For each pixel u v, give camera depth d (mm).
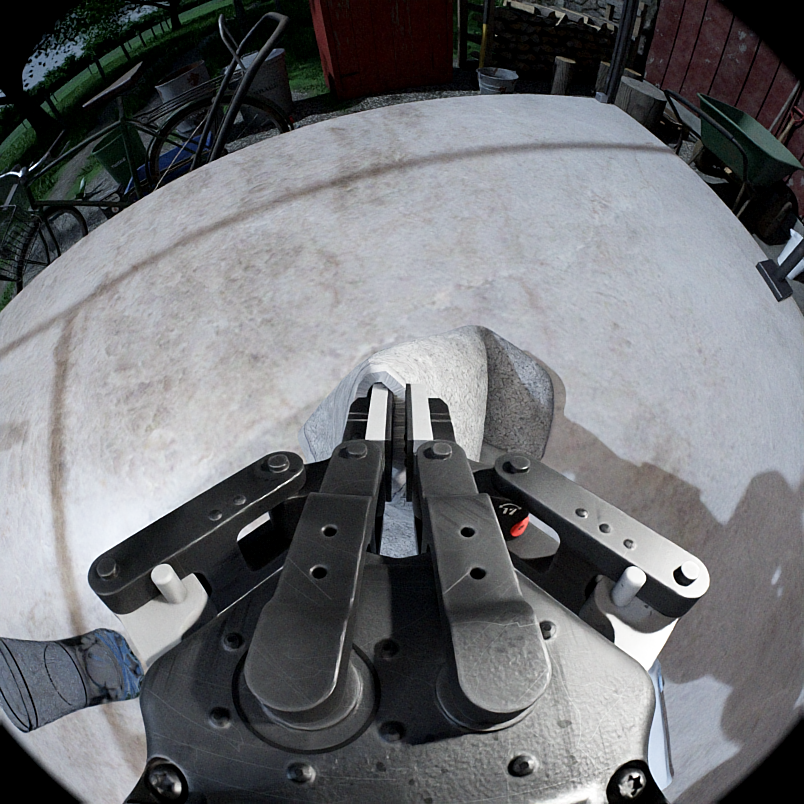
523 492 77
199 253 342
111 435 273
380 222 333
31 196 798
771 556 188
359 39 1521
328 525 62
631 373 262
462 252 313
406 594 56
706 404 247
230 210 364
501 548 57
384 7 1314
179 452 263
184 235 358
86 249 389
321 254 322
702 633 179
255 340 294
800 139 797
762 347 262
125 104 2750
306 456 242
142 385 289
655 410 250
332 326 293
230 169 402
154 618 50
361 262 315
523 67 1918
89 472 262
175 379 288
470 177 354
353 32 1460
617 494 231
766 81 741
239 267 327
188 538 62
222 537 67
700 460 231
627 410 252
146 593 52
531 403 234
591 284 294
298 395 274
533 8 1383
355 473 82
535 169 358
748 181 968
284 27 396
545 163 363
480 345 212
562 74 1705
